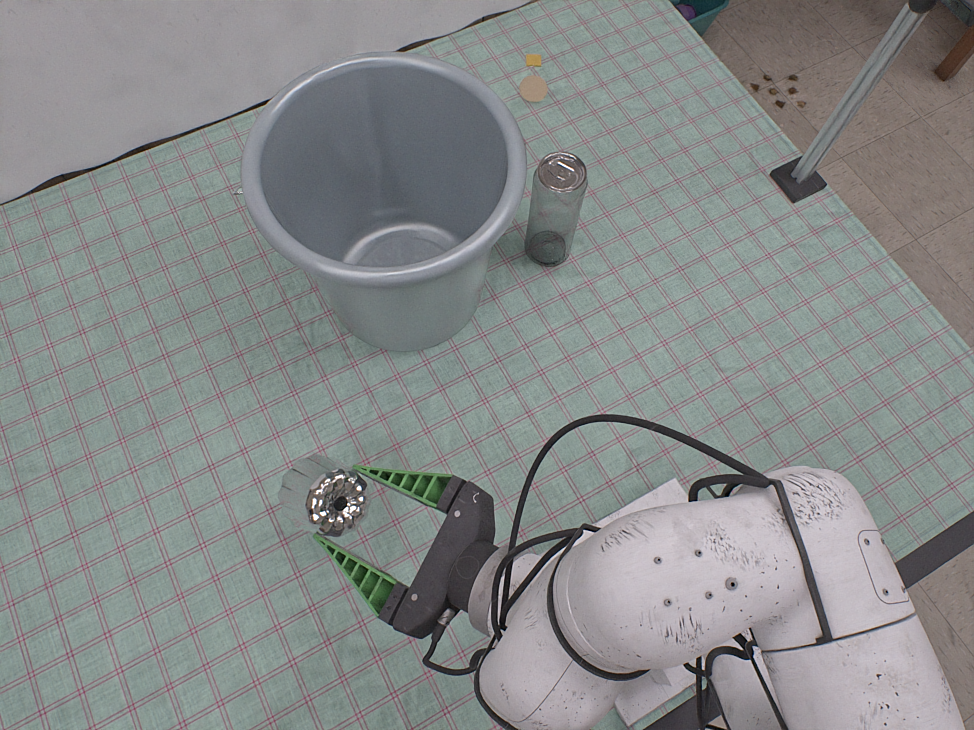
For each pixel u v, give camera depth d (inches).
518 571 22.22
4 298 36.47
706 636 13.10
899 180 76.12
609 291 37.82
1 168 37.00
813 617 13.33
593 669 15.63
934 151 77.80
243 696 29.79
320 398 34.97
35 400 34.44
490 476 33.75
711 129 42.29
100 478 33.09
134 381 34.98
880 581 13.42
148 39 35.04
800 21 84.70
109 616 30.81
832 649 13.07
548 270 38.19
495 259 38.35
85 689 29.69
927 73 82.18
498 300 37.39
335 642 30.72
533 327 36.85
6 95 34.04
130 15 33.57
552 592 16.59
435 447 34.21
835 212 40.28
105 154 39.47
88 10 32.50
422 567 24.32
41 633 30.46
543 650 16.96
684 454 34.50
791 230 39.71
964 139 78.59
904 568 32.87
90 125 37.54
